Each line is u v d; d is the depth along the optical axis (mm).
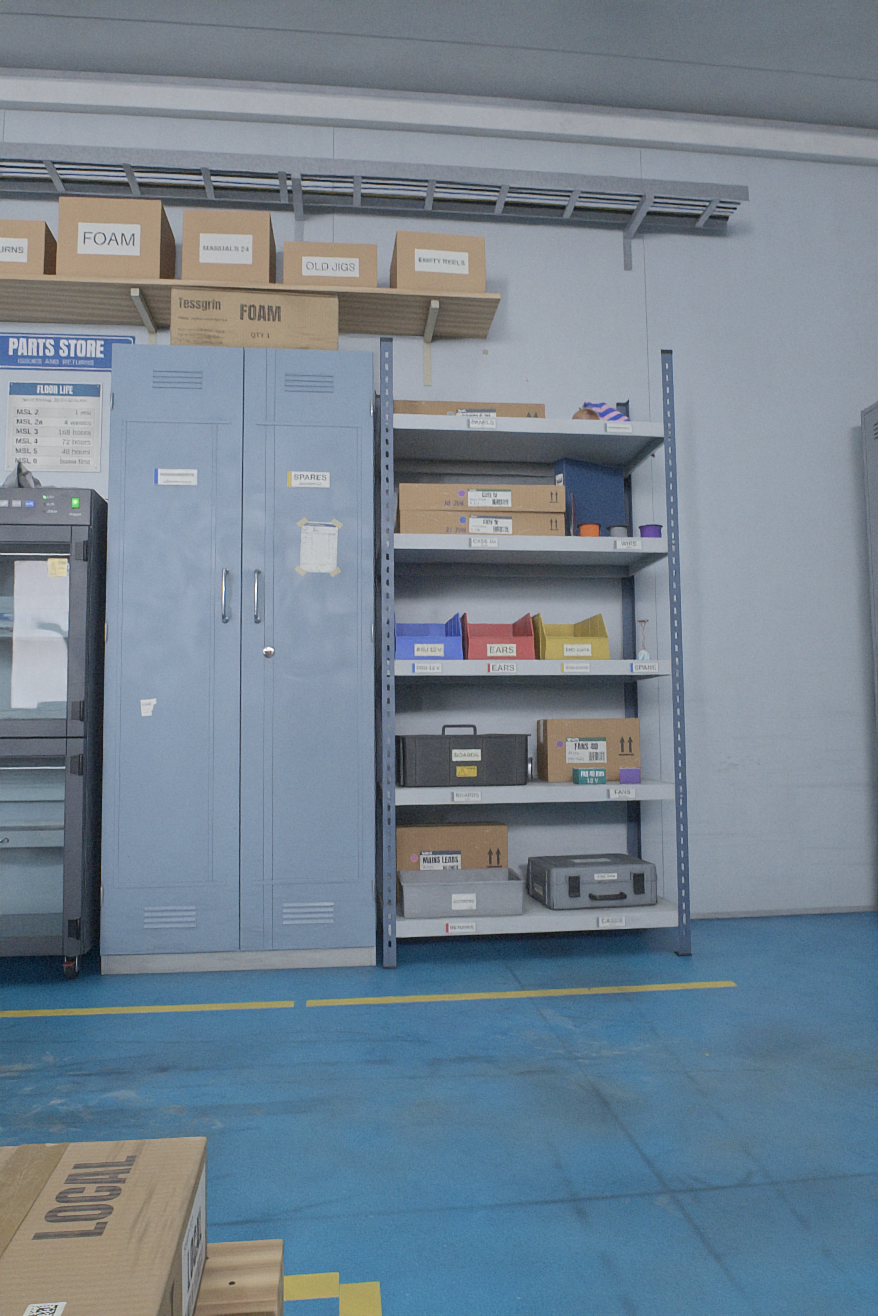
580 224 3222
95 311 2896
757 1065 1719
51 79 3042
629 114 3276
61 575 2384
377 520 3017
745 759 3132
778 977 2327
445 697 3028
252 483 2548
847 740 3181
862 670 3209
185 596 2502
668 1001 2138
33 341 2960
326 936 2472
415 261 2838
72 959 2383
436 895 2524
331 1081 1668
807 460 3250
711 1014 2035
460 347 3132
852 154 3318
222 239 2823
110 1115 1519
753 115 3320
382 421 2588
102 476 2956
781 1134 1421
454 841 2809
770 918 3051
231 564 2523
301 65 3051
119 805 2437
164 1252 672
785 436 3247
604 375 3185
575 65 3063
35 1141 1419
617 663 2613
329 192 3006
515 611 3079
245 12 2813
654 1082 1645
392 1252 1110
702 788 3106
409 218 3149
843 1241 1115
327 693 2525
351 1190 1265
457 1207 1217
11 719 2336
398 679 2970
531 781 2834
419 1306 1002
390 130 3167
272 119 3098
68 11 2790
